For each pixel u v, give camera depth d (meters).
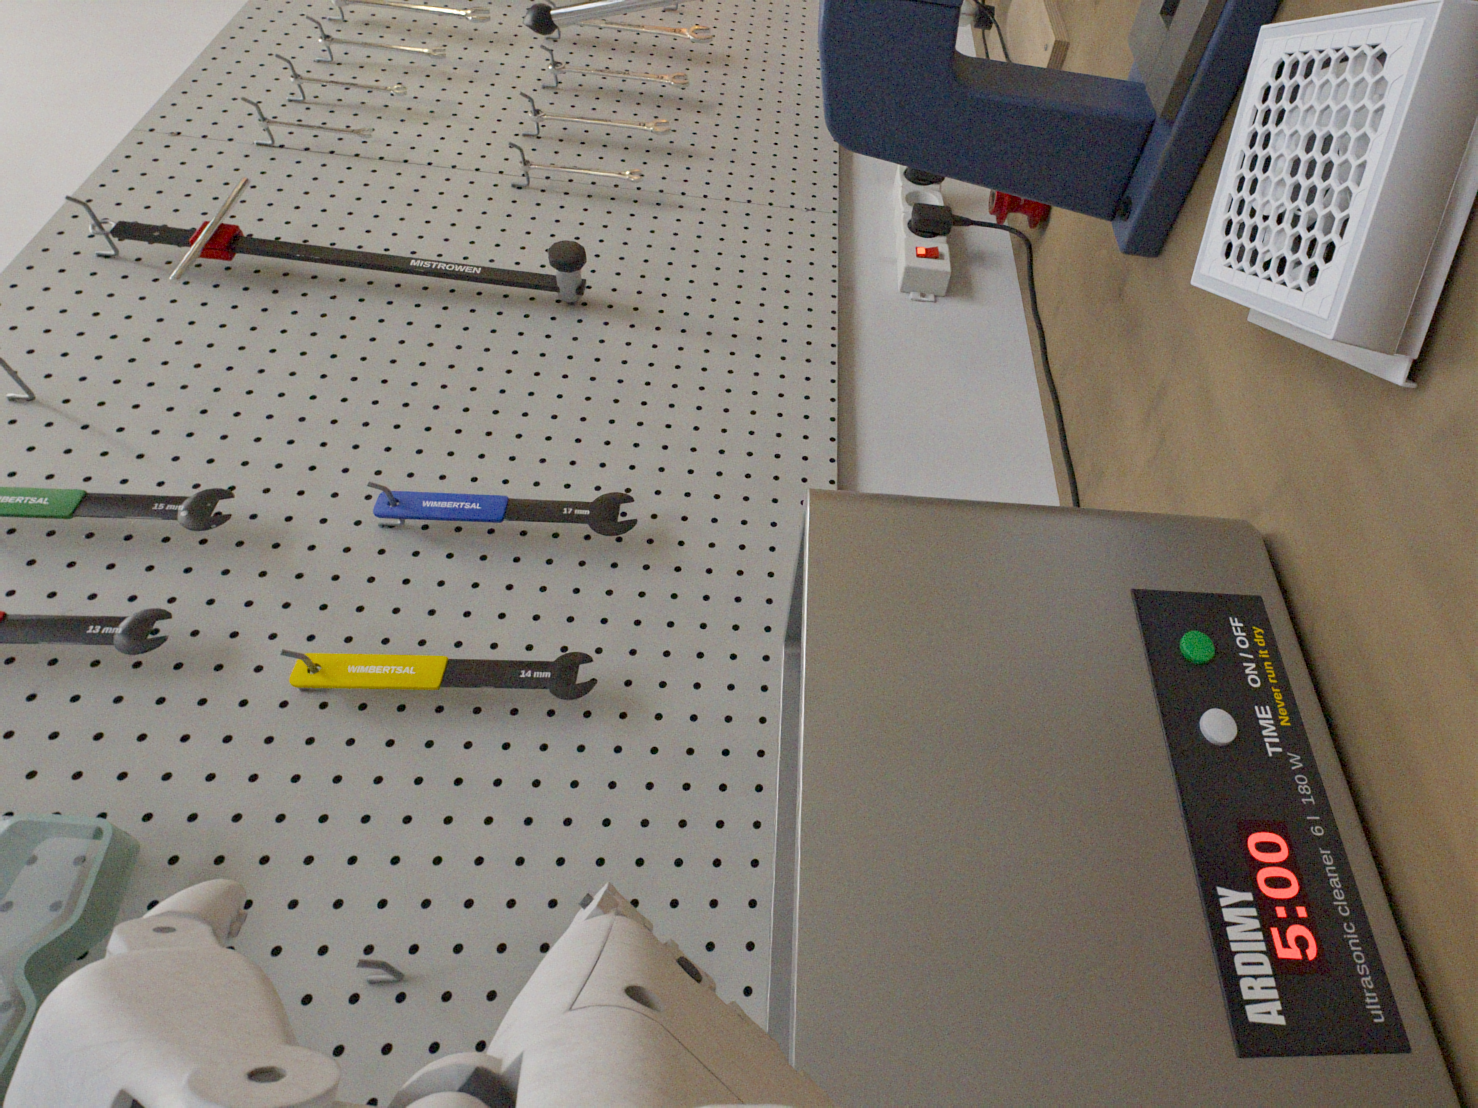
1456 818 0.385
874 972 0.347
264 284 0.882
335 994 0.543
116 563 0.684
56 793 0.583
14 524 0.689
